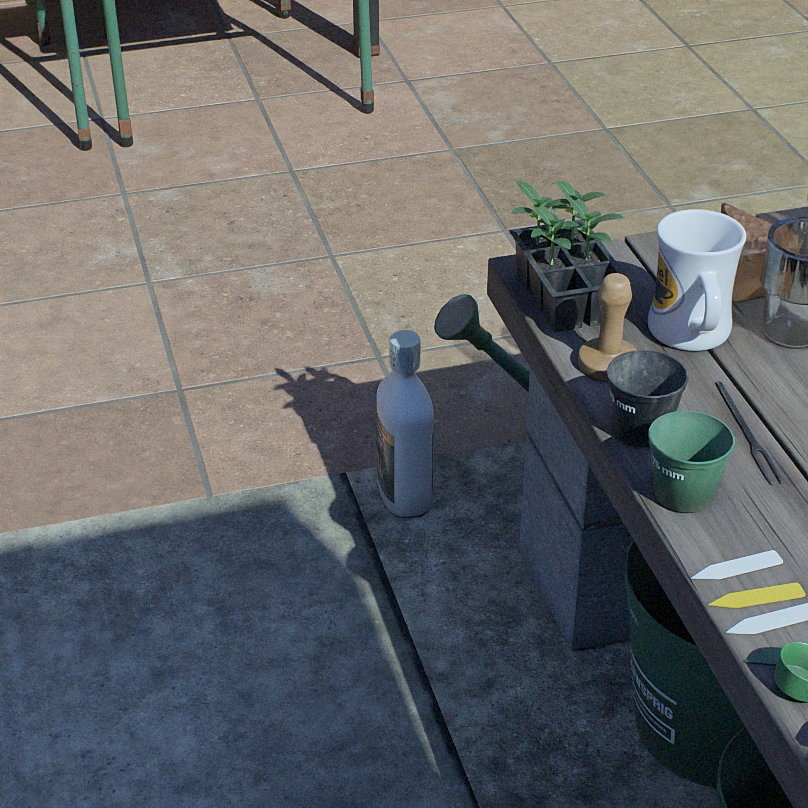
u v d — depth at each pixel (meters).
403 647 1.907
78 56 2.841
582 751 1.777
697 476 1.382
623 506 1.472
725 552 1.377
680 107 3.068
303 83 3.158
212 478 2.165
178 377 2.357
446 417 2.275
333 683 1.861
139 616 1.951
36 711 1.827
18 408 2.294
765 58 3.247
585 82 3.159
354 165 2.883
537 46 3.300
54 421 2.269
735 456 1.483
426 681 1.863
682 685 1.638
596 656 1.895
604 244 1.791
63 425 2.262
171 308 2.504
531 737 1.794
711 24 3.385
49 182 2.835
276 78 3.176
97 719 1.817
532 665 1.883
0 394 2.322
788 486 1.448
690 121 3.020
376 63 3.232
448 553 2.042
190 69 3.211
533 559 1.978
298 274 2.584
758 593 1.333
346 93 3.122
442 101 3.092
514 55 3.262
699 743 1.686
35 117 3.040
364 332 2.451
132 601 1.972
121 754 1.775
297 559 2.033
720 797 1.494
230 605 1.966
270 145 2.946
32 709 1.829
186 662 1.888
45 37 3.287
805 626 1.304
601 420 1.528
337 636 1.922
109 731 1.802
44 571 2.016
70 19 2.802
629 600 1.662
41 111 3.061
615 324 1.560
